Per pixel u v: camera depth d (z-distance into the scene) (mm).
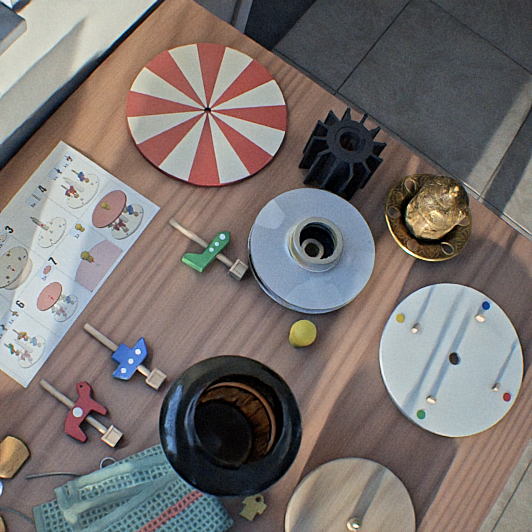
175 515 874
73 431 889
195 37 1089
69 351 930
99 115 1028
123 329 949
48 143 1005
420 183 1061
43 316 936
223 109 1052
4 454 872
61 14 873
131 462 884
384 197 1063
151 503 872
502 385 1002
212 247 985
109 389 925
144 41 1074
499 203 1979
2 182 978
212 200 1019
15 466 872
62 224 975
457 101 2052
